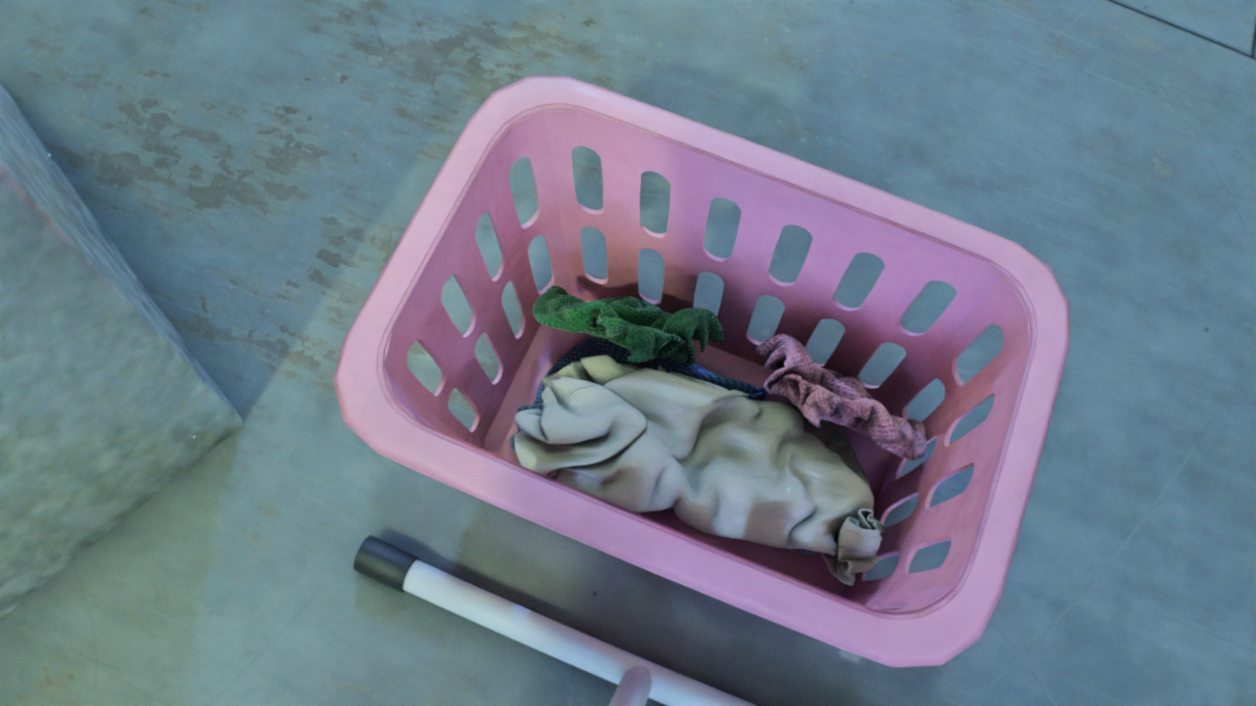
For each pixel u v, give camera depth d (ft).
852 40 3.205
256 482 2.613
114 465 2.354
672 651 2.482
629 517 1.879
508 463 1.914
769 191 2.189
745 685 2.454
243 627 2.470
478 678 2.444
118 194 2.929
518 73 3.121
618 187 2.379
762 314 2.833
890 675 2.470
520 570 2.549
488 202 2.242
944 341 2.346
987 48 3.213
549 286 2.731
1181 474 2.683
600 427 2.213
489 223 2.919
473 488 1.896
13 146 1.943
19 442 2.029
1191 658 2.492
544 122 2.242
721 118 3.076
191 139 3.007
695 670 2.466
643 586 2.542
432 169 2.983
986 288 2.146
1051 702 2.448
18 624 2.445
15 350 1.834
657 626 2.505
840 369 2.627
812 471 2.305
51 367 1.945
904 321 2.836
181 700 2.394
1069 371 2.791
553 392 2.324
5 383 1.875
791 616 1.815
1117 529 2.621
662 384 2.305
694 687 2.376
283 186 2.951
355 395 1.950
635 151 2.253
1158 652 2.498
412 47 3.151
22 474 2.110
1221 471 2.688
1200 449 2.712
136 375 2.174
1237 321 2.866
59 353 1.935
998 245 2.111
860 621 1.810
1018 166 3.044
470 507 2.606
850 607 1.824
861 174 3.014
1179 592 2.558
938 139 3.071
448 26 3.185
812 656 2.484
